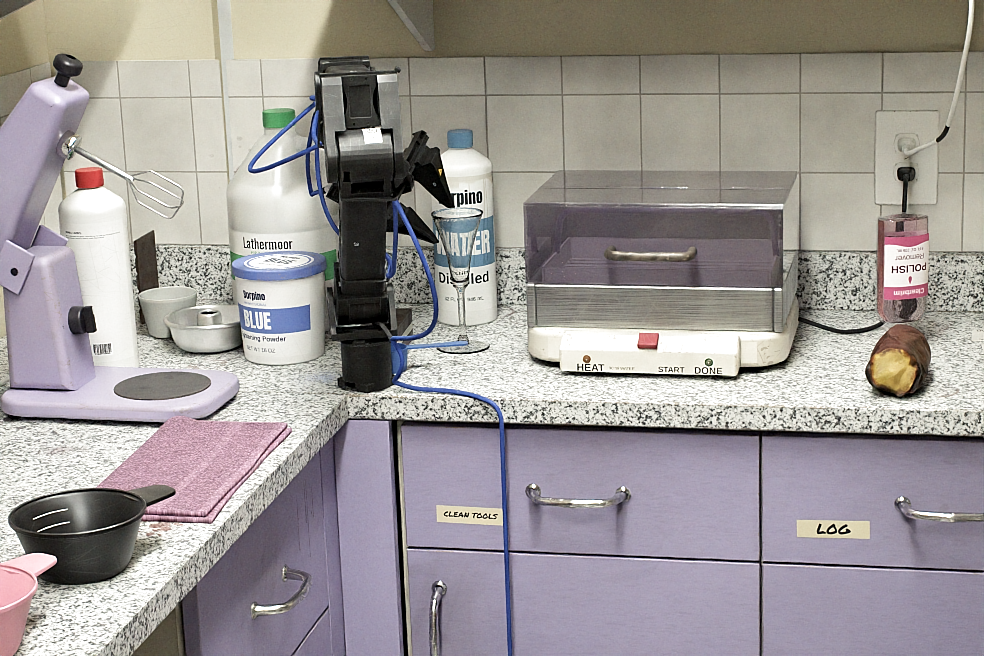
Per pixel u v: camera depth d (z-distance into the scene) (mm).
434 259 2726
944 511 2325
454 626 2494
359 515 2460
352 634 2504
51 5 2872
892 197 2679
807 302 2734
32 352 2375
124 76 2867
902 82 2643
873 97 2656
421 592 2491
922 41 2633
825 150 2687
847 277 2714
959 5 2611
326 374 2510
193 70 2843
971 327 2616
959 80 2396
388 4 2769
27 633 1741
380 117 2217
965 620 2354
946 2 2614
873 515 2344
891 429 2293
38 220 2398
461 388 2427
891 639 2379
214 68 2836
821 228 2715
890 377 2311
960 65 2383
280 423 2276
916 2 2622
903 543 2345
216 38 2827
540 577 2452
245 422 2285
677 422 2344
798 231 2723
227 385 2387
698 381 2420
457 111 2779
